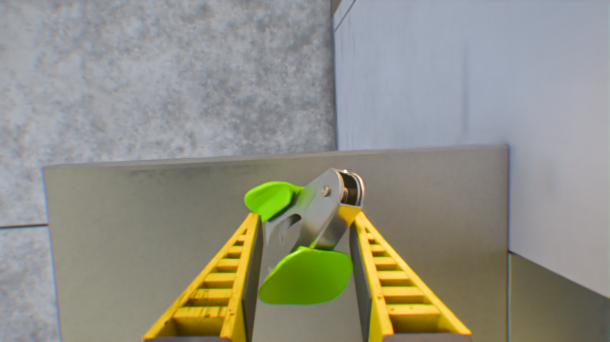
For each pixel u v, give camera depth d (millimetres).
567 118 287
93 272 327
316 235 149
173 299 336
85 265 326
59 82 1170
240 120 1235
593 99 264
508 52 352
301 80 1242
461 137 444
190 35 1195
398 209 349
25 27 1147
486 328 369
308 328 351
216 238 335
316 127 1261
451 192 353
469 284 363
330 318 353
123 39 1176
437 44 493
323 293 168
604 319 381
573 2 277
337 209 142
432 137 522
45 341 1240
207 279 130
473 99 415
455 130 458
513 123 350
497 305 368
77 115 1184
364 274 133
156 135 1213
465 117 433
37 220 1202
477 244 360
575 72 278
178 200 329
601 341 383
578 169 280
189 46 1197
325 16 1230
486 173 354
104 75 1181
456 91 451
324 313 352
